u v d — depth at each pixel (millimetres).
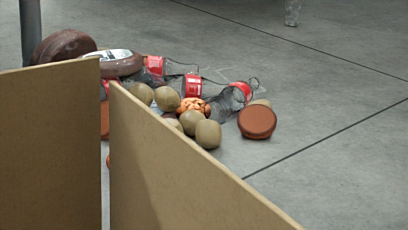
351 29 1838
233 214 373
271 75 1530
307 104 1401
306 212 1051
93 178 508
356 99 1433
